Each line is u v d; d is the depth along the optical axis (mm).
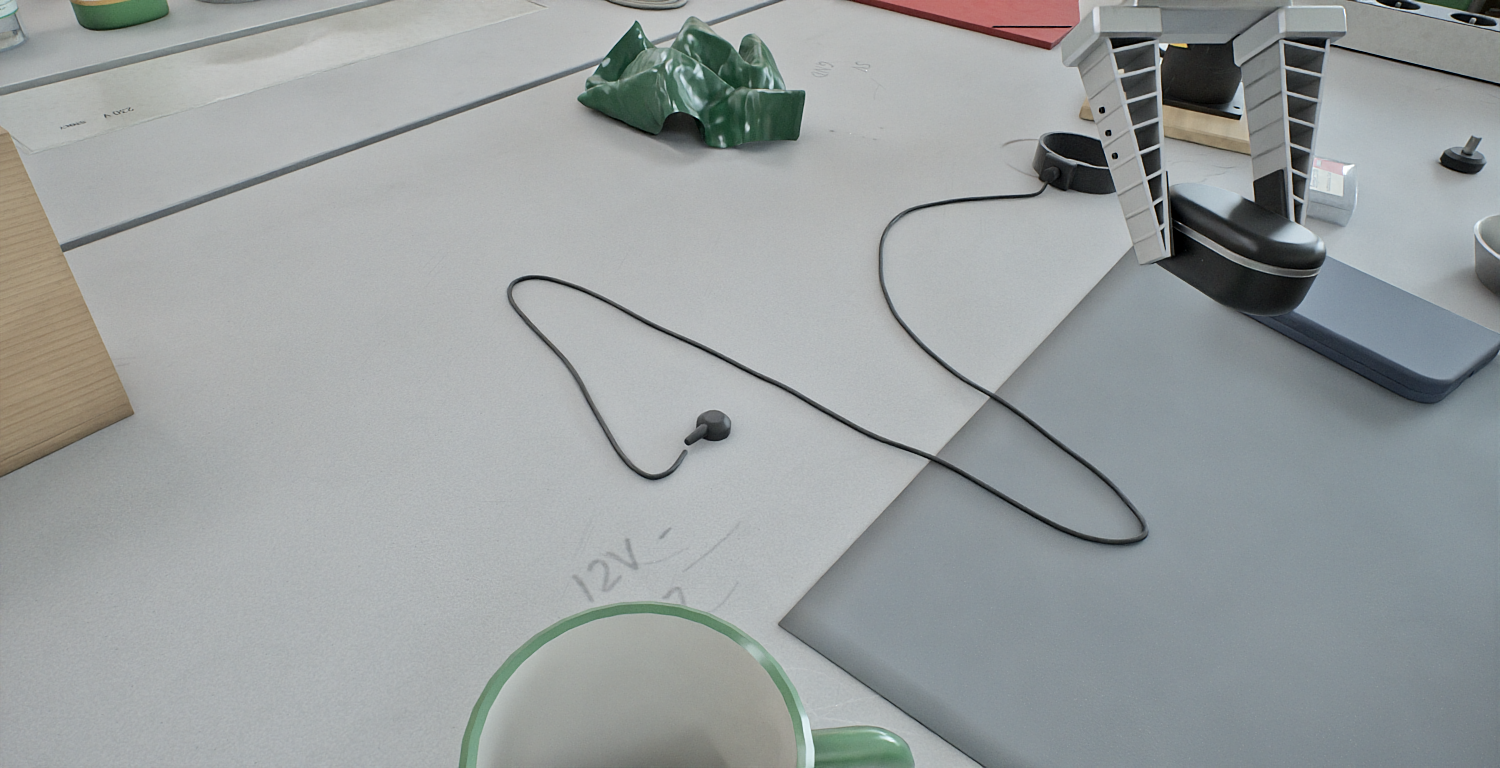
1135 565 387
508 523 391
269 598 356
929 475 424
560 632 238
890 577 376
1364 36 930
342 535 382
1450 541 407
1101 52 342
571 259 558
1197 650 355
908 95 792
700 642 247
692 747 278
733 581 373
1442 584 388
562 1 949
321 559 372
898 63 852
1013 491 418
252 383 455
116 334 480
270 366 466
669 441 436
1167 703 337
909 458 435
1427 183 703
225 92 729
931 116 758
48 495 392
